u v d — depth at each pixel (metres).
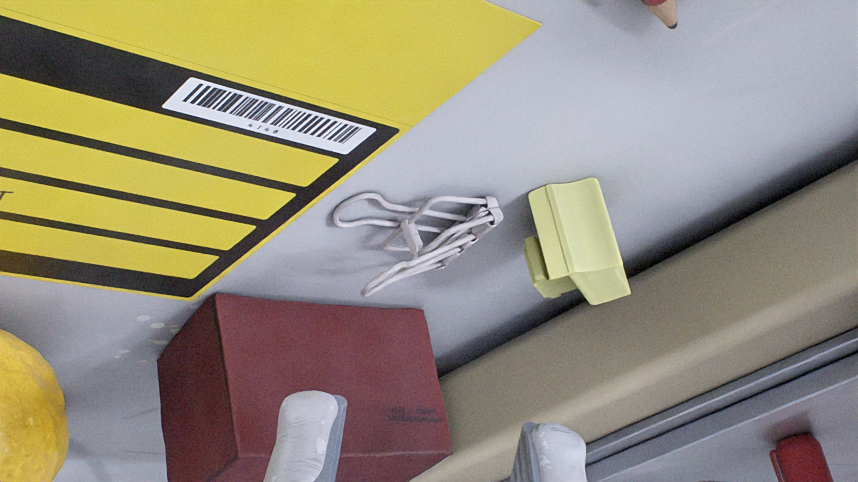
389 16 0.250
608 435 0.423
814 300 0.343
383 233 0.342
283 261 0.345
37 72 0.244
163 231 0.314
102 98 0.256
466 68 0.273
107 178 0.285
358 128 0.287
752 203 0.374
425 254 0.323
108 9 0.231
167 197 0.299
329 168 0.302
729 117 0.320
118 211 0.300
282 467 0.226
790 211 0.352
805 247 0.346
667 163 0.338
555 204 0.331
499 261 0.376
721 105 0.314
